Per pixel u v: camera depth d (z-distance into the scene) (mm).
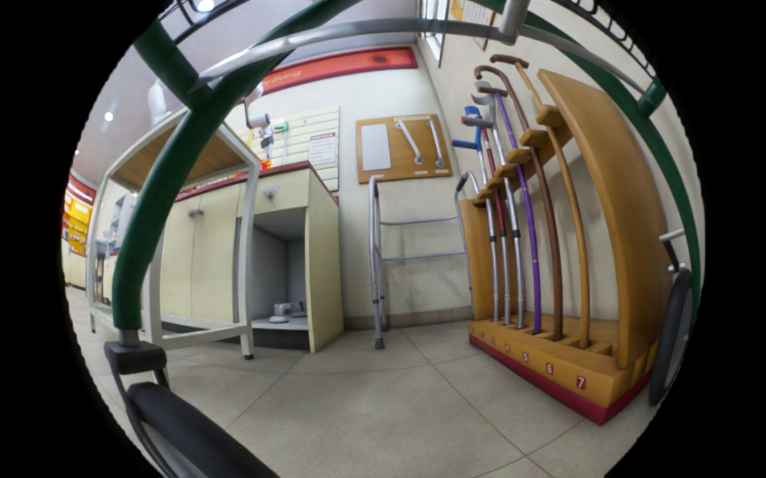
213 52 1422
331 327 1038
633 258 166
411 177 1462
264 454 187
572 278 498
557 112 316
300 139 1601
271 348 824
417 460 195
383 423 300
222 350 706
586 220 429
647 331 139
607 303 352
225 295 831
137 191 702
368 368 598
